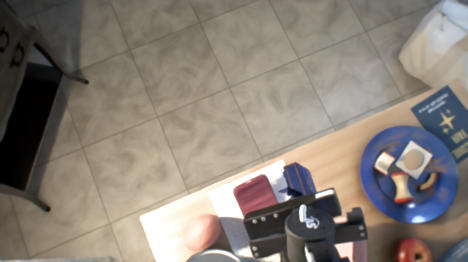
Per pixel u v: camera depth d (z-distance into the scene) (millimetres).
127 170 1683
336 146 942
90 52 1803
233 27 1836
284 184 921
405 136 936
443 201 900
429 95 973
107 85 1768
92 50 1805
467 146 944
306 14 1854
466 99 971
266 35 1828
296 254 511
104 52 1804
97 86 1767
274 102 1756
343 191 918
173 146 1708
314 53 1810
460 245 869
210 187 918
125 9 1853
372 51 1814
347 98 1763
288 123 1735
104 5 1857
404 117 960
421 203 906
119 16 1845
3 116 1247
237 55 1805
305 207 532
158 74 1782
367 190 903
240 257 884
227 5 1862
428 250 832
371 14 1856
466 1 1875
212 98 1758
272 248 638
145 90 1764
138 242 1617
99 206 1648
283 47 1816
